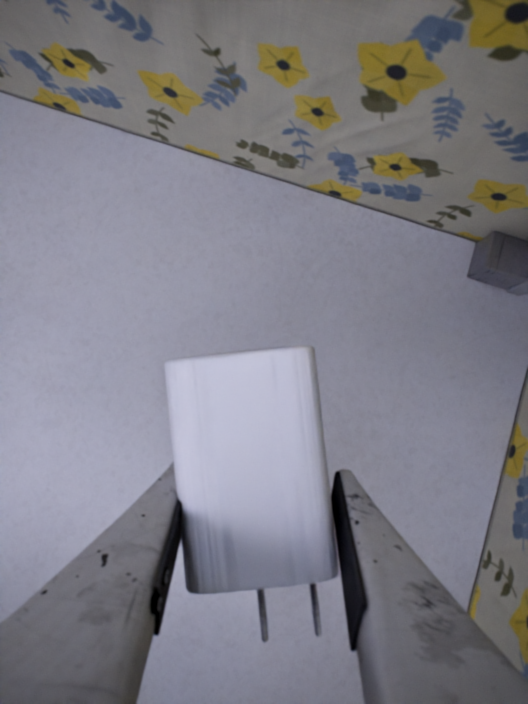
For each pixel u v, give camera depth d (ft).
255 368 0.412
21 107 1.529
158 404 1.458
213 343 1.483
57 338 1.464
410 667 0.292
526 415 1.450
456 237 1.551
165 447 1.446
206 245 1.512
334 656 1.409
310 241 1.528
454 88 0.958
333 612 1.421
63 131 1.528
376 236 1.540
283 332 1.496
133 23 1.052
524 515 1.318
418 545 1.451
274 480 0.408
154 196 1.520
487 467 1.483
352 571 0.368
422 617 0.325
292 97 1.133
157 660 1.387
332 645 1.412
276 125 1.261
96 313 1.476
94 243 1.497
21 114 1.527
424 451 1.479
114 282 1.488
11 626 0.295
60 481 1.423
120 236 1.503
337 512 0.447
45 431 1.435
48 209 1.501
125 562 0.347
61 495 1.420
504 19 0.785
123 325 1.476
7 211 1.495
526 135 1.024
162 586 0.347
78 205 1.507
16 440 1.429
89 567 0.340
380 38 0.895
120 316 1.479
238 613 1.409
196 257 1.507
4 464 1.421
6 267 1.478
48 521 1.411
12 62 1.347
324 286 1.516
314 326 1.502
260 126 1.288
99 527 1.416
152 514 0.395
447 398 1.499
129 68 1.213
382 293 1.522
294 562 0.406
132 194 1.518
